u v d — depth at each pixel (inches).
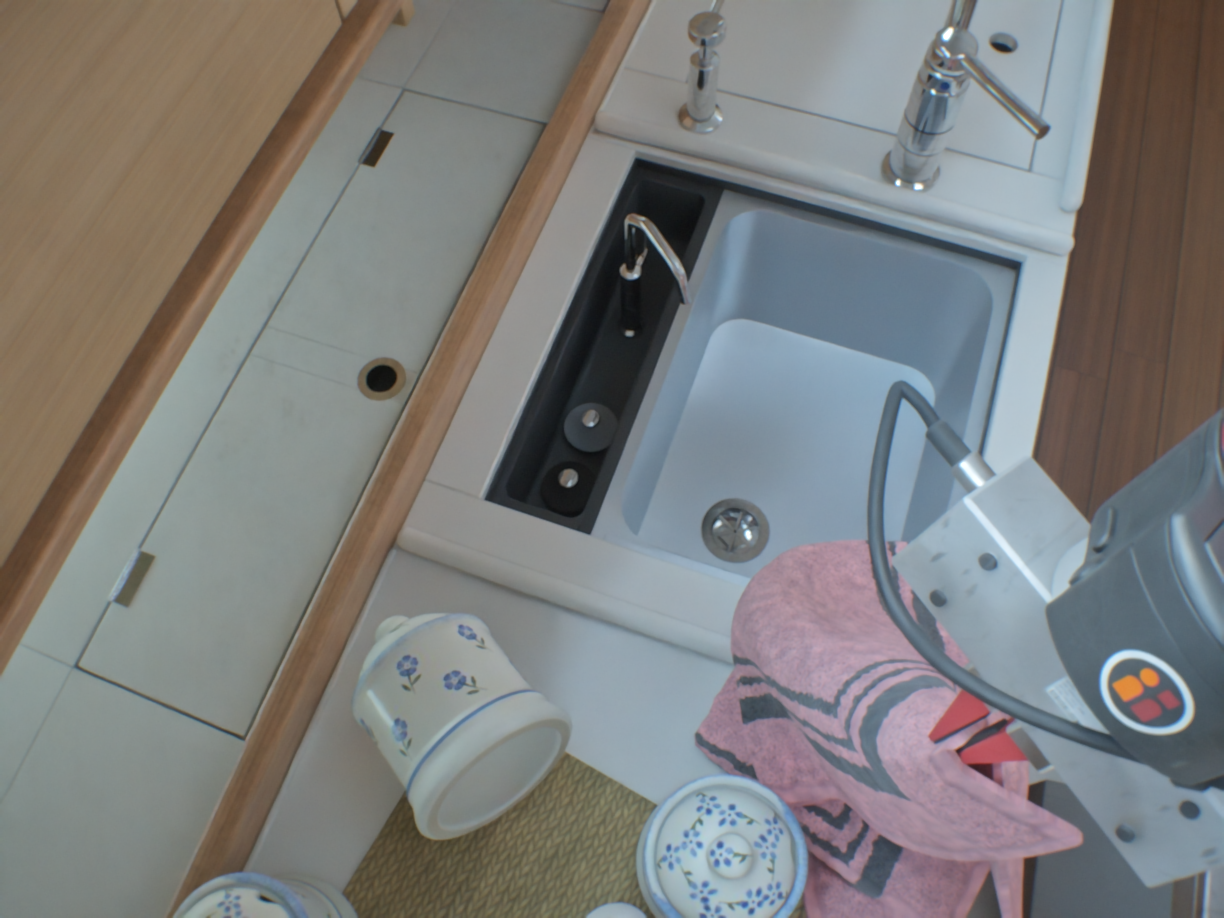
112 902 23.11
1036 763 13.15
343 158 32.36
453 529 27.01
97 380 19.14
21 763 24.58
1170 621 8.78
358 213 31.38
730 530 35.52
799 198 31.58
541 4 35.00
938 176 31.11
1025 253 30.05
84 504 19.22
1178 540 8.77
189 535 27.02
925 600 13.22
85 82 16.39
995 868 17.65
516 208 29.48
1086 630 9.67
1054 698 12.11
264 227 31.32
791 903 19.92
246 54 20.40
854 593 24.97
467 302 28.16
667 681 25.08
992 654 12.65
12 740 24.82
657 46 34.17
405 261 30.52
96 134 17.05
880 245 31.45
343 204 31.56
